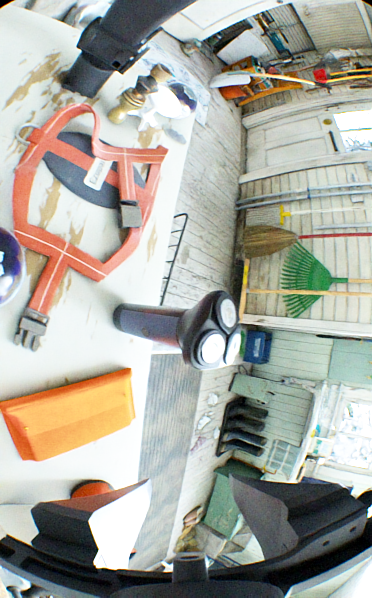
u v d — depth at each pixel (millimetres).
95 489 214
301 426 1643
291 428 1702
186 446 1406
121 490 82
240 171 1797
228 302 179
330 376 1564
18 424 162
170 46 979
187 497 1476
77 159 207
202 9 604
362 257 1050
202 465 1599
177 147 335
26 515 136
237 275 1522
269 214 1461
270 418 1867
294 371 1817
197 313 170
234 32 1230
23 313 178
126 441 288
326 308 1185
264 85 1457
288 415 1756
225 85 1333
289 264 1399
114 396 256
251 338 1937
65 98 171
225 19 714
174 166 334
